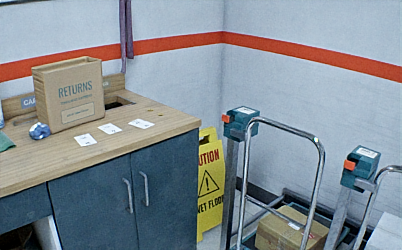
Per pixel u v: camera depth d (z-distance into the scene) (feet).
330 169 6.034
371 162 3.413
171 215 4.666
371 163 3.393
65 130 4.057
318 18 5.482
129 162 3.873
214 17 6.829
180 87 6.722
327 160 6.043
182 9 6.183
